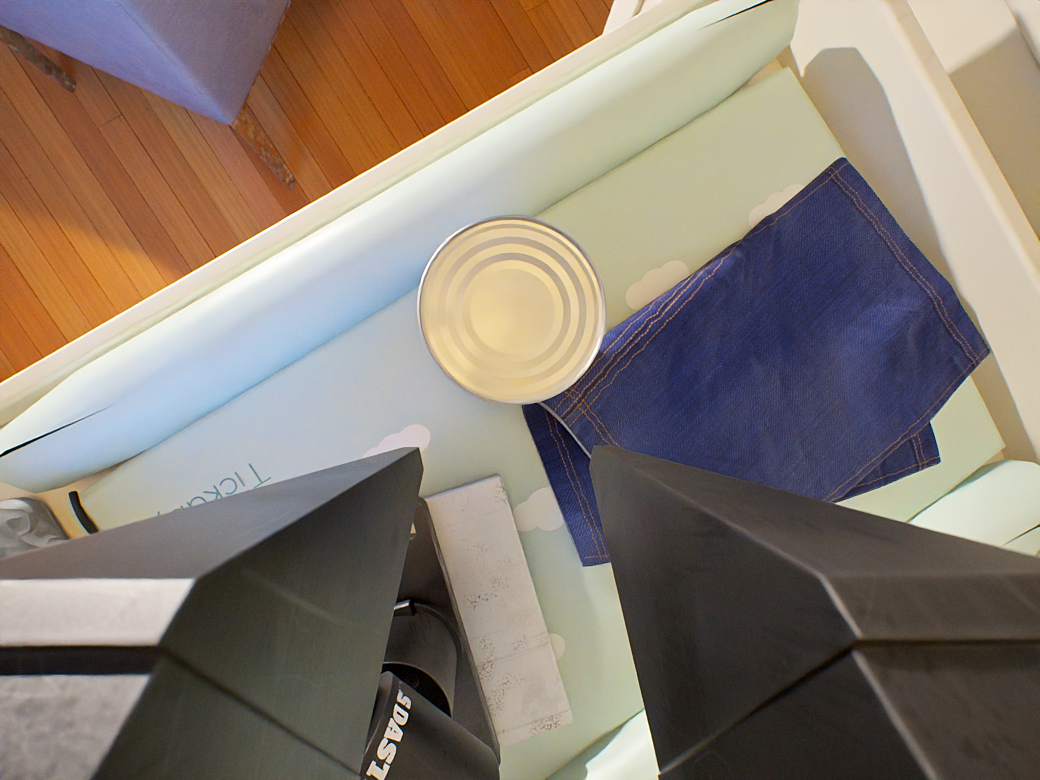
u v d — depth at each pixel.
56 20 0.692
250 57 0.829
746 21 0.257
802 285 0.287
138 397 0.231
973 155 0.259
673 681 0.065
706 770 0.055
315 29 1.163
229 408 0.264
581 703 0.283
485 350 0.165
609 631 0.284
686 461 0.281
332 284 0.239
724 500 0.058
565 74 0.287
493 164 0.245
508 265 0.166
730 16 0.256
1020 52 0.289
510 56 1.206
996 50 0.298
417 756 0.137
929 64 0.256
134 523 0.050
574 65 0.287
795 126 0.294
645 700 0.078
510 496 0.279
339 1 1.168
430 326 0.163
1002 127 0.316
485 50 1.201
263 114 1.152
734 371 0.282
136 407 0.232
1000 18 0.289
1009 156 0.322
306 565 0.053
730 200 0.290
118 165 1.123
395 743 0.136
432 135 0.280
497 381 0.166
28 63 1.104
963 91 0.324
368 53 1.174
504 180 0.247
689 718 0.059
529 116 0.250
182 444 0.262
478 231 0.165
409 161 0.278
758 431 0.286
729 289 0.269
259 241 0.271
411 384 0.273
